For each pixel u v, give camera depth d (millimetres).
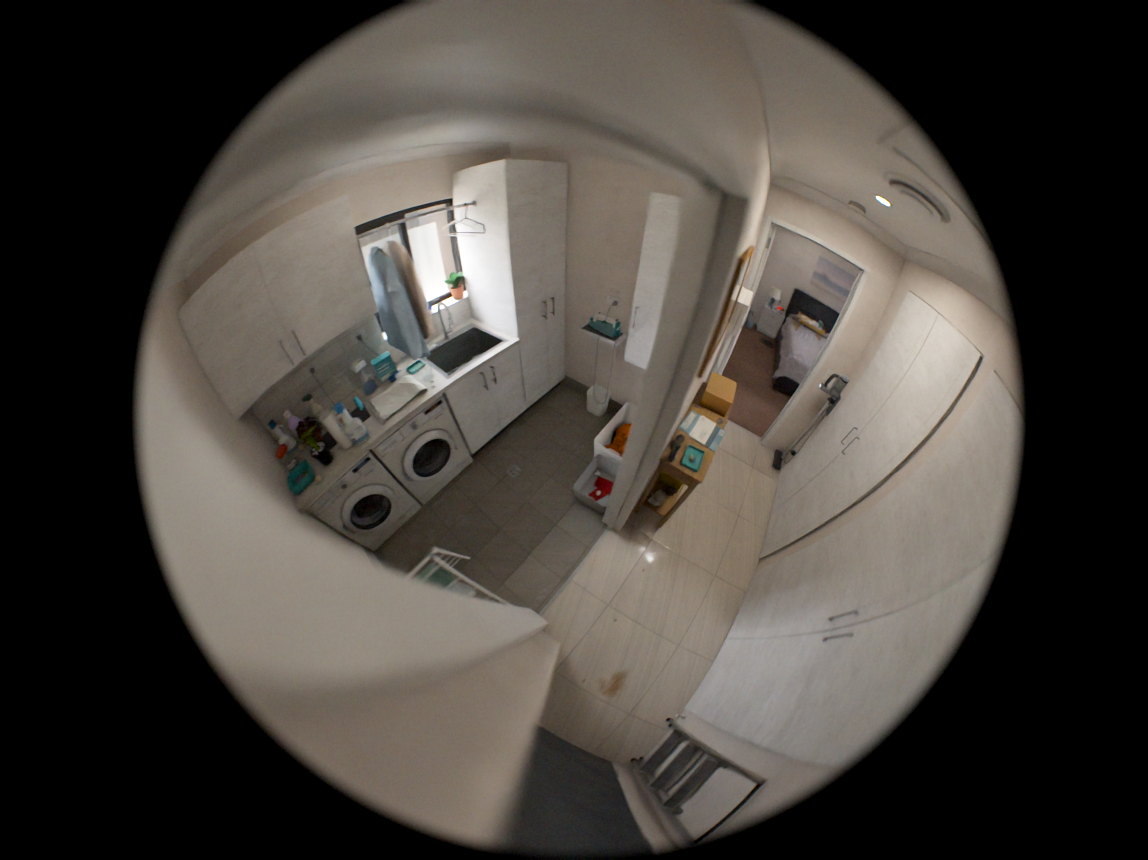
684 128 91
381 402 1423
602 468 2239
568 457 2347
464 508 1956
